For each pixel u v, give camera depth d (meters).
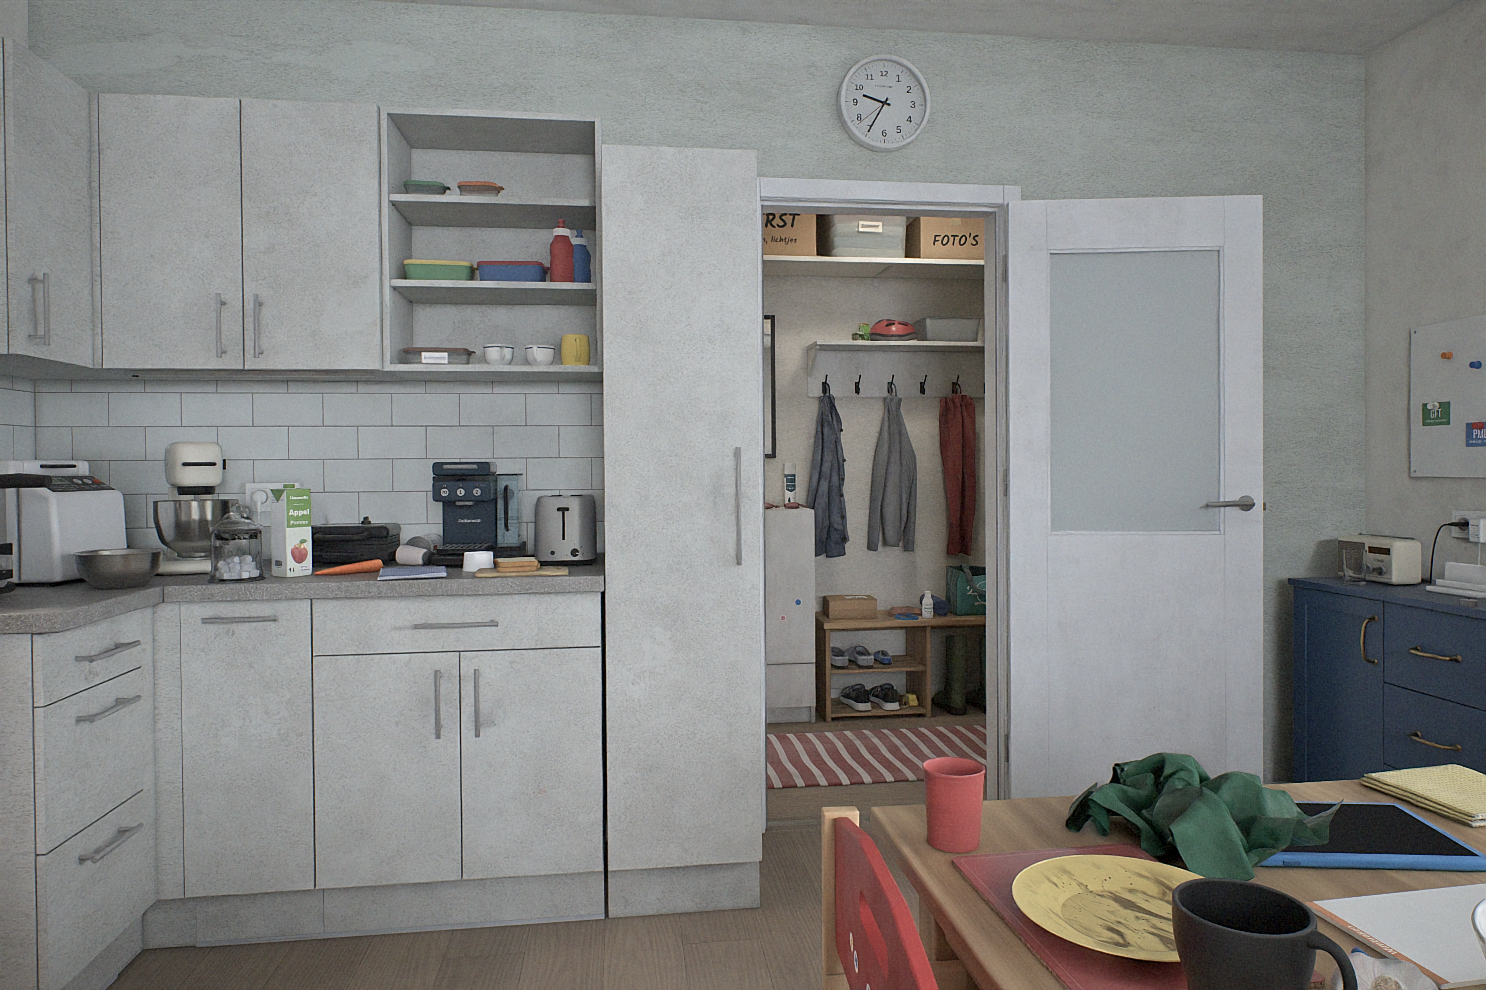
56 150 2.319
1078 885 0.935
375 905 2.406
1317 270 3.297
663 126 2.993
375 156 2.562
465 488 2.607
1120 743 3.072
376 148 2.562
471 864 2.373
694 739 2.443
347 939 2.381
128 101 2.479
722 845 2.456
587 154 2.940
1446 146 2.988
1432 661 2.576
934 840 1.064
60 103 2.337
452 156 2.890
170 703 2.277
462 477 2.578
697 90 3.006
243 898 2.363
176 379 2.796
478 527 2.747
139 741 2.197
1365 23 3.071
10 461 2.214
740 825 2.462
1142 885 0.932
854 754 3.857
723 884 2.523
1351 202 3.312
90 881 1.991
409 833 2.352
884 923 0.795
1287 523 3.293
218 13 2.816
